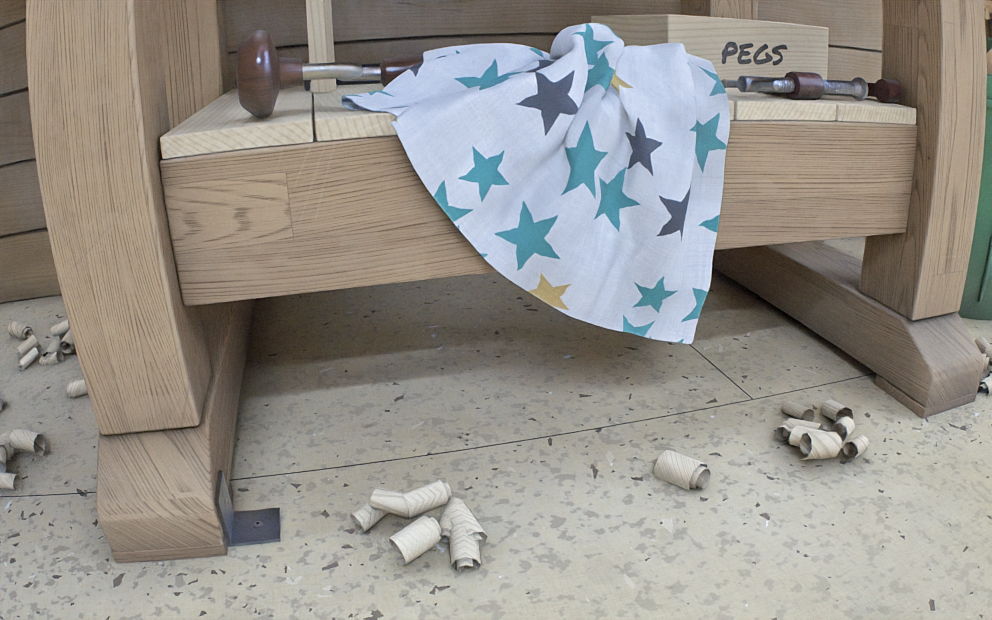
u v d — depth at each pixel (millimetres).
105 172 407
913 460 548
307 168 467
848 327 715
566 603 434
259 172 460
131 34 379
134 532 452
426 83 546
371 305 925
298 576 460
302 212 478
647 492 542
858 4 1128
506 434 629
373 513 503
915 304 616
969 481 507
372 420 656
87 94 385
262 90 437
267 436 631
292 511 529
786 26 636
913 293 616
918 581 411
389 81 597
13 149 895
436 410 671
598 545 486
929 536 453
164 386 470
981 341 688
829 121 551
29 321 904
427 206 498
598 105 478
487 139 488
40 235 956
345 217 487
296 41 953
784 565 450
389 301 936
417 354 786
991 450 543
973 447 552
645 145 497
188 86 780
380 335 835
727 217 559
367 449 611
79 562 454
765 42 636
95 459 587
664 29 611
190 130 453
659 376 721
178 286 475
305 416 664
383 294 961
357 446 615
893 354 647
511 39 1025
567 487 553
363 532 500
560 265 512
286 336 839
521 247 512
